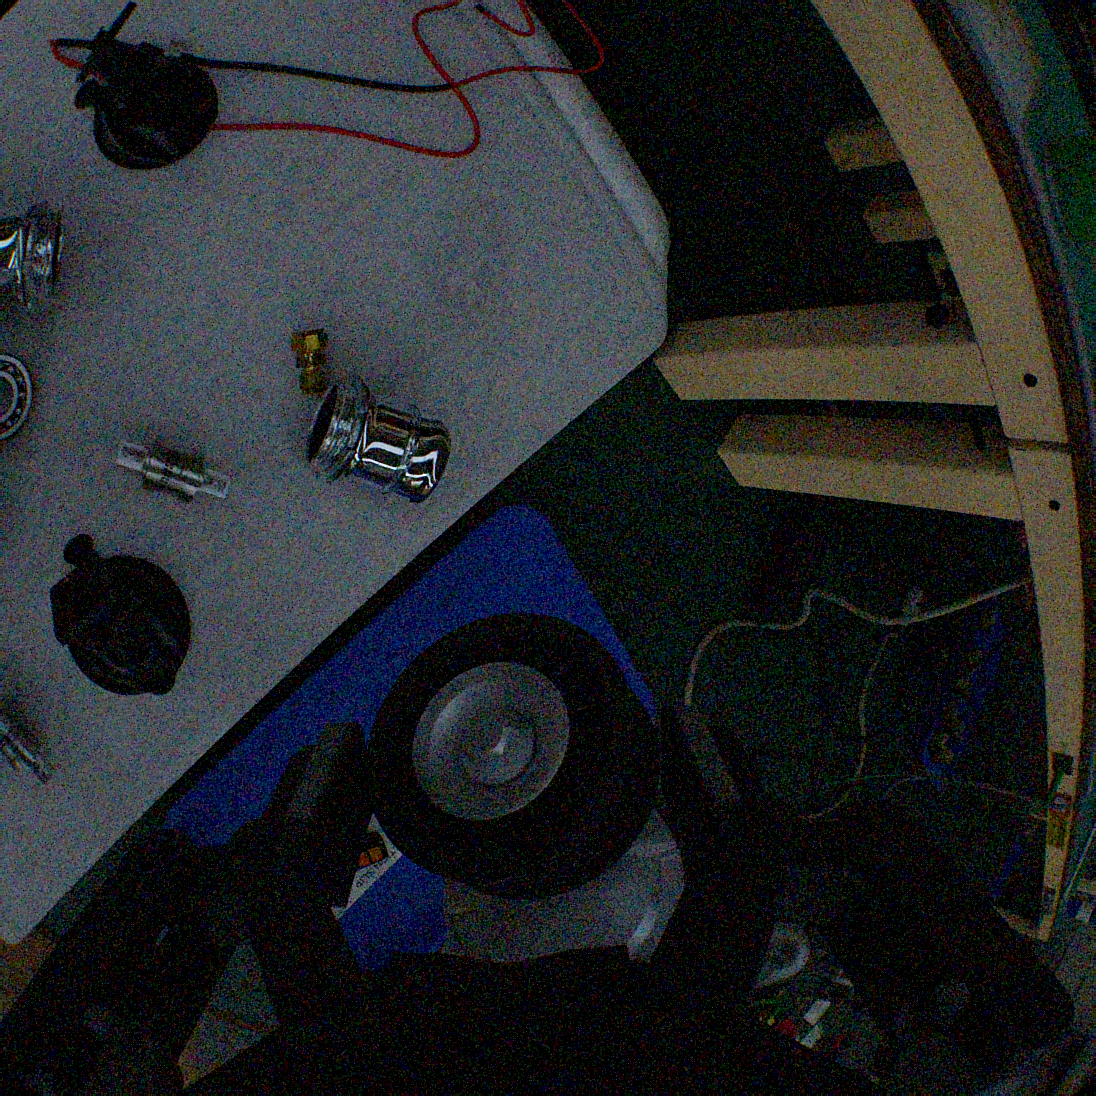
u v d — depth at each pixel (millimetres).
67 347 287
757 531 668
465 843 125
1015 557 1226
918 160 257
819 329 434
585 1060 58
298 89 332
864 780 911
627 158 469
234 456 356
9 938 268
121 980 63
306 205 354
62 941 64
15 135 233
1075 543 380
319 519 390
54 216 233
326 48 335
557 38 463
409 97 375
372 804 135
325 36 332
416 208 394
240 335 346
